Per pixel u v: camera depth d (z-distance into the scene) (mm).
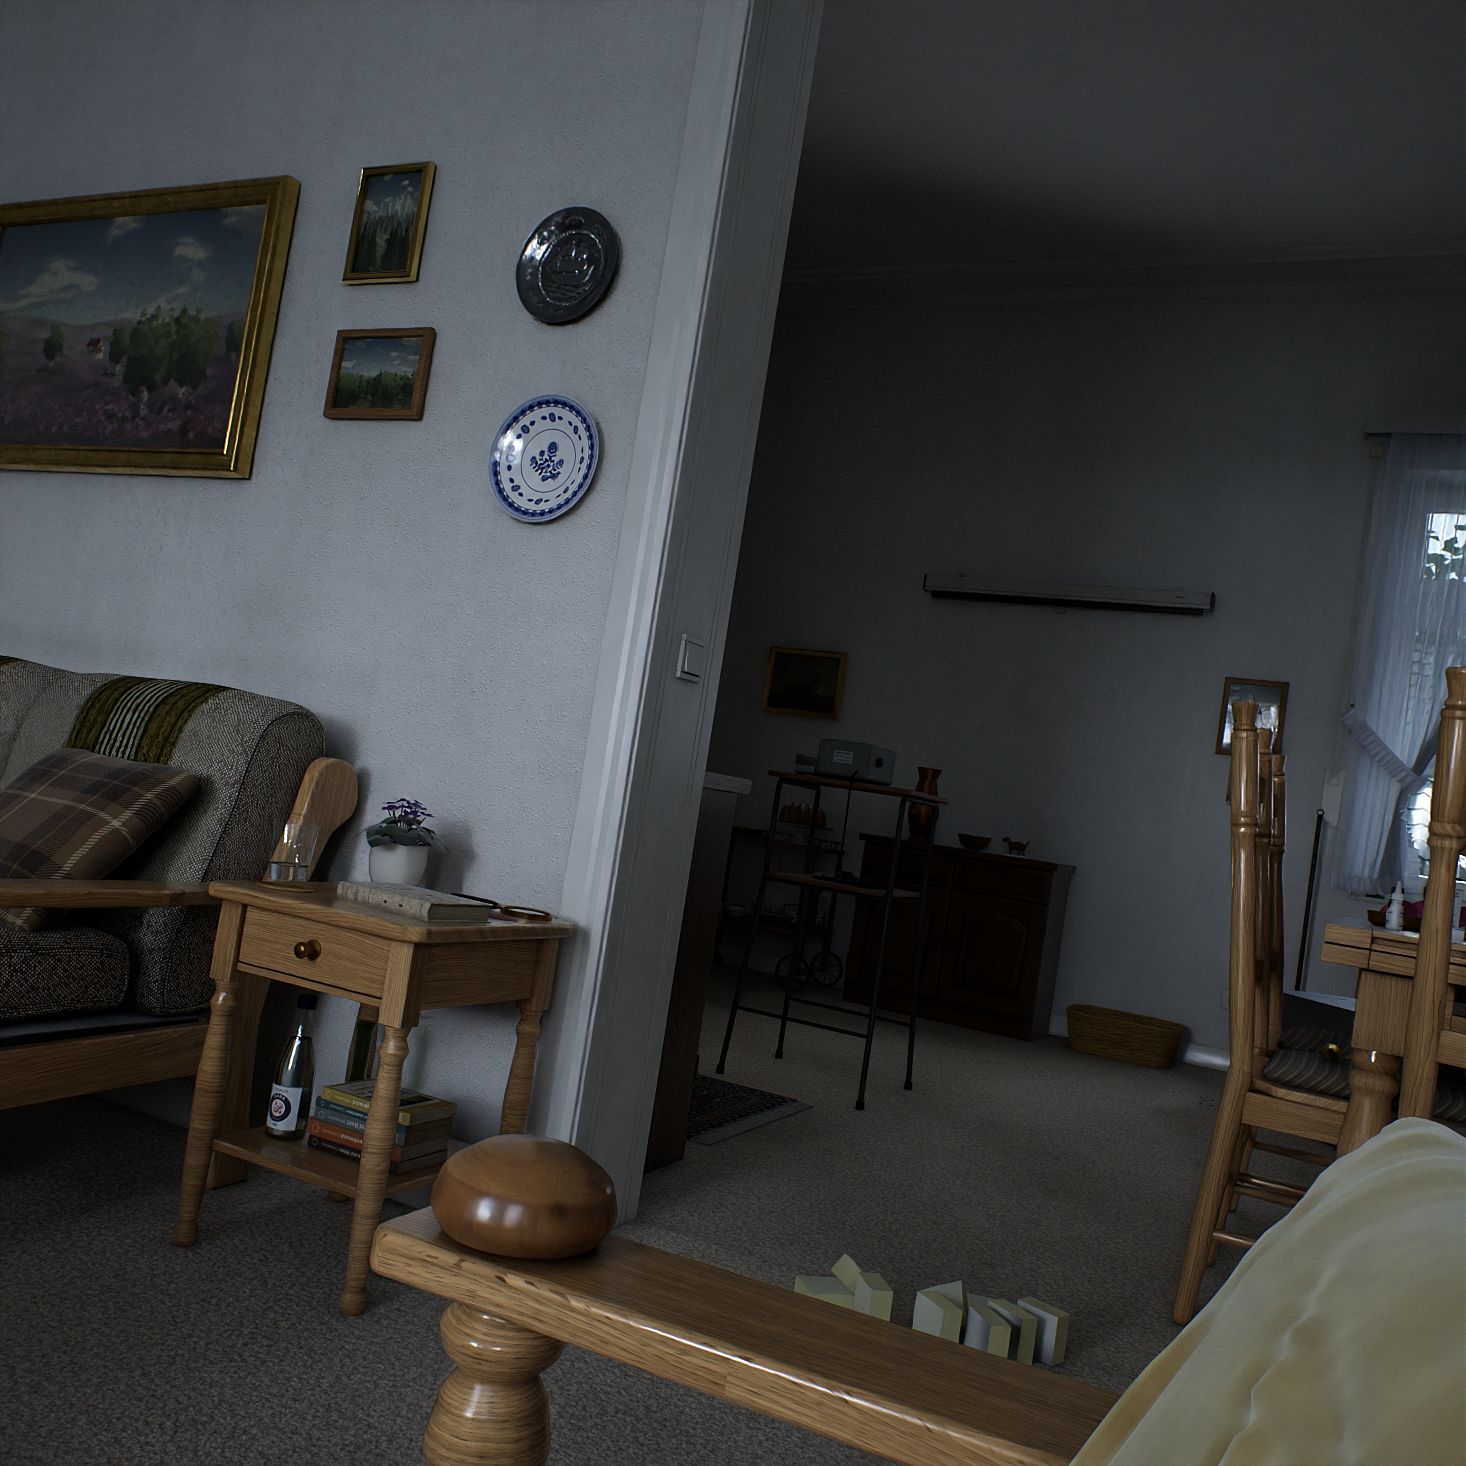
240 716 2329
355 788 2479
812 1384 625
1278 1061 2445
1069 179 5206
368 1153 1868
